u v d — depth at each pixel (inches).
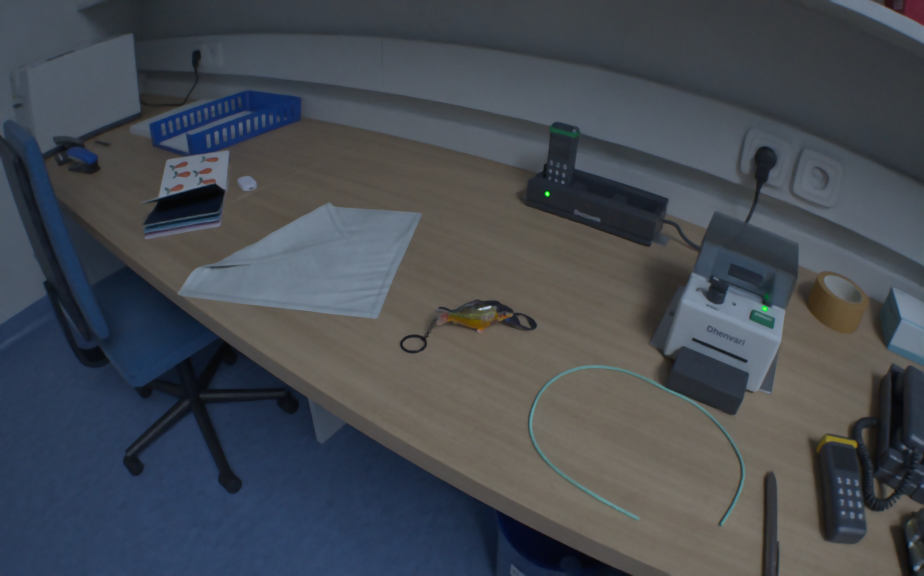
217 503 47.60
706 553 15.14
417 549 45.66
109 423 54.09
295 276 27.99
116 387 59.20
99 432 52.66
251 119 46.66
